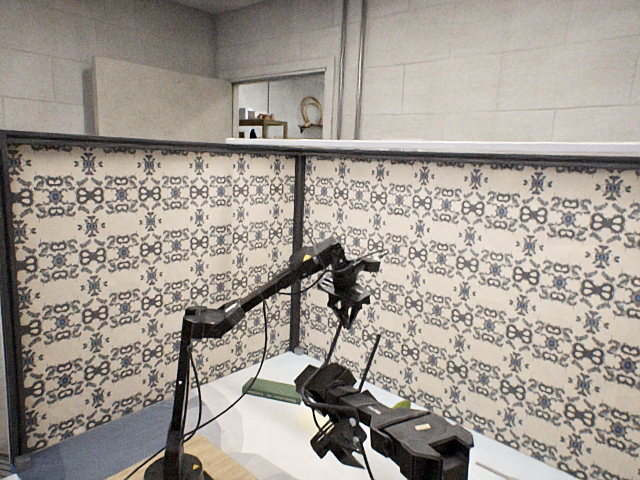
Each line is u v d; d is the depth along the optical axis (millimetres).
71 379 1268
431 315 1453
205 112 2888
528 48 1802
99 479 1138
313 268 1002
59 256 1198
